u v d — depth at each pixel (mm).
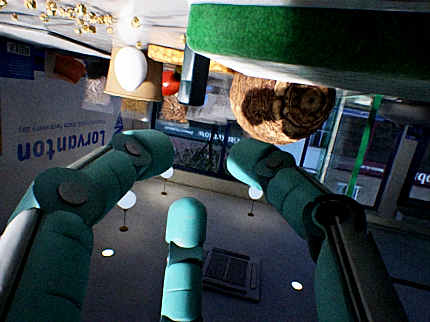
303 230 91
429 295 2919
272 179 107
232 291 2409
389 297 63
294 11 73
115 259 2599
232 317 2161
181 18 174
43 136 2917
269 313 2271
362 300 62
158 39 272
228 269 2697
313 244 84
